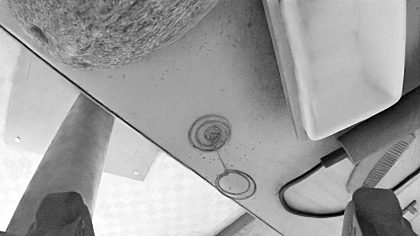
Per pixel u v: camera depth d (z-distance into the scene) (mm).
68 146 592
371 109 191
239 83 206
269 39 193
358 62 194
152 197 1276
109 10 75
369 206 80
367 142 231
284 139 248
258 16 182
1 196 1074
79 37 81
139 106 197
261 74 207
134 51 96
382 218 78
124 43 88
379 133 227
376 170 303
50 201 87
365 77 201
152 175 1204
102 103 190
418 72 244
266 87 214
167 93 197
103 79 180
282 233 334
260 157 253
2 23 145
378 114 236
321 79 193
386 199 81
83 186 523
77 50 85
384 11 158
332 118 194
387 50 174
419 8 206
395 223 77
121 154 1092
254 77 207
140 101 195
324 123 193
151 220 1359
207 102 209
